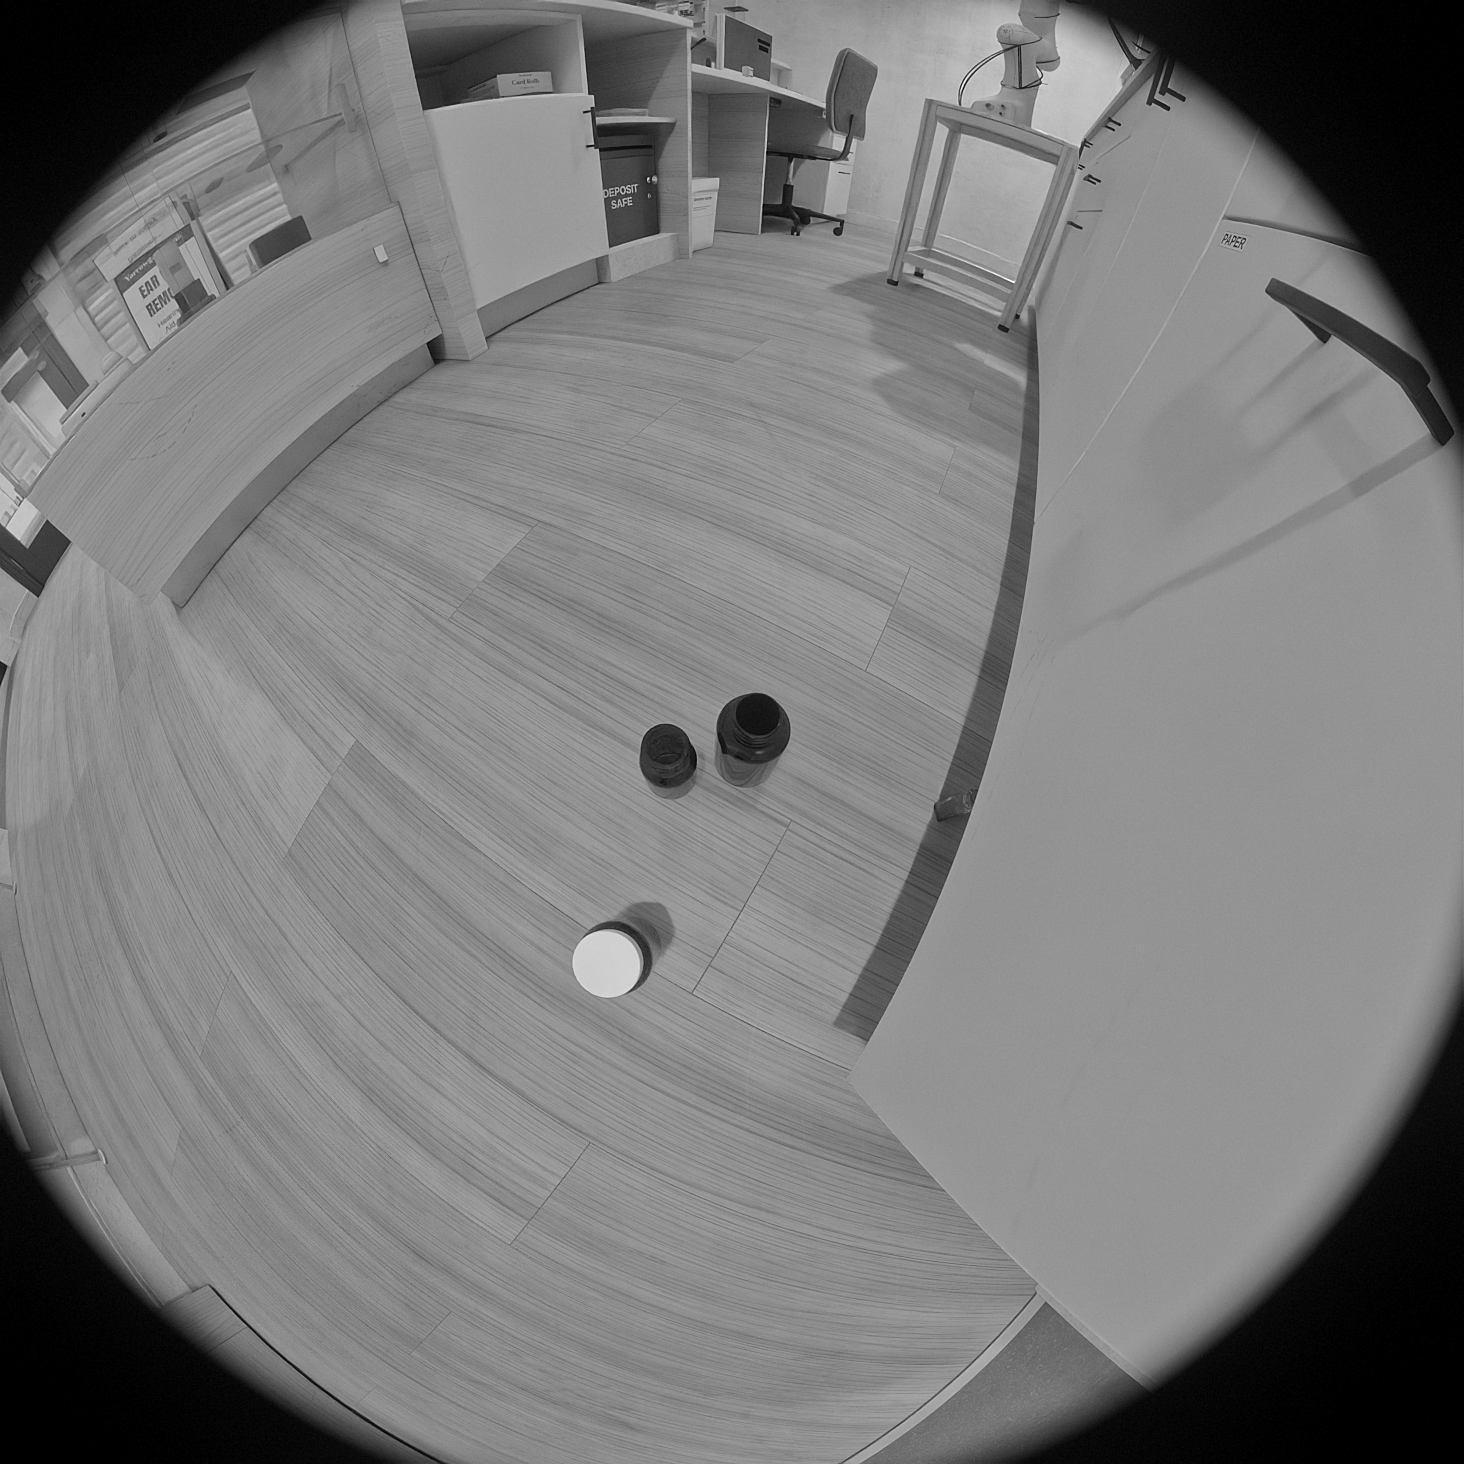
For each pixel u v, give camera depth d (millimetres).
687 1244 245
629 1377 148
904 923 369
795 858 394
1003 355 868
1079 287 436
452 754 428
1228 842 83
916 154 600
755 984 352
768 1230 251
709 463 593
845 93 667
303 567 541
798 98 725
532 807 410
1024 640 345
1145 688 160
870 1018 337
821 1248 239
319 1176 230
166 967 296
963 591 512
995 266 1534
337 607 505
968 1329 154
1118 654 193
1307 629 66
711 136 935
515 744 433
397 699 452
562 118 438
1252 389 85
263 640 489
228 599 527
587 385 695
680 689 456
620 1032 334
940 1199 252
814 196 1434
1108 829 151
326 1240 187
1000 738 315
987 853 251
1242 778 85
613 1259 234
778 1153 288
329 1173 235
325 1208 210
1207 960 71
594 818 407
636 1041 331
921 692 457
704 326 809
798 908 377
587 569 516
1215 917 76
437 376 763
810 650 475
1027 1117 99
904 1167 273
